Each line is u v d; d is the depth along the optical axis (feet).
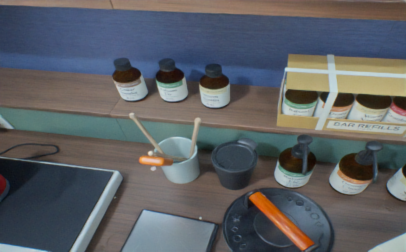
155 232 2.030
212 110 2.311
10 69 2.812
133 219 2.198
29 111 2.568
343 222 2.118
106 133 2.675
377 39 1.976
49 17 2.265
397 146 2.148
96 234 2.129
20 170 2.332
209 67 2.057
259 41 2.141
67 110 2.387
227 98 2.253
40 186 2.221
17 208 2.101
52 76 2.707
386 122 1.964
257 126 2.174
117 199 2.319
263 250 1.986
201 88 2.166
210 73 2.045
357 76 1.894
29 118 2.671
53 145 2.713
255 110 2.292
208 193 2.324
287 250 1.980
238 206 2.216
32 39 2.490
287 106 2.035
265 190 2.300
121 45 2.386
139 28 2.215
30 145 2.748
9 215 2.065
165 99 2.356
